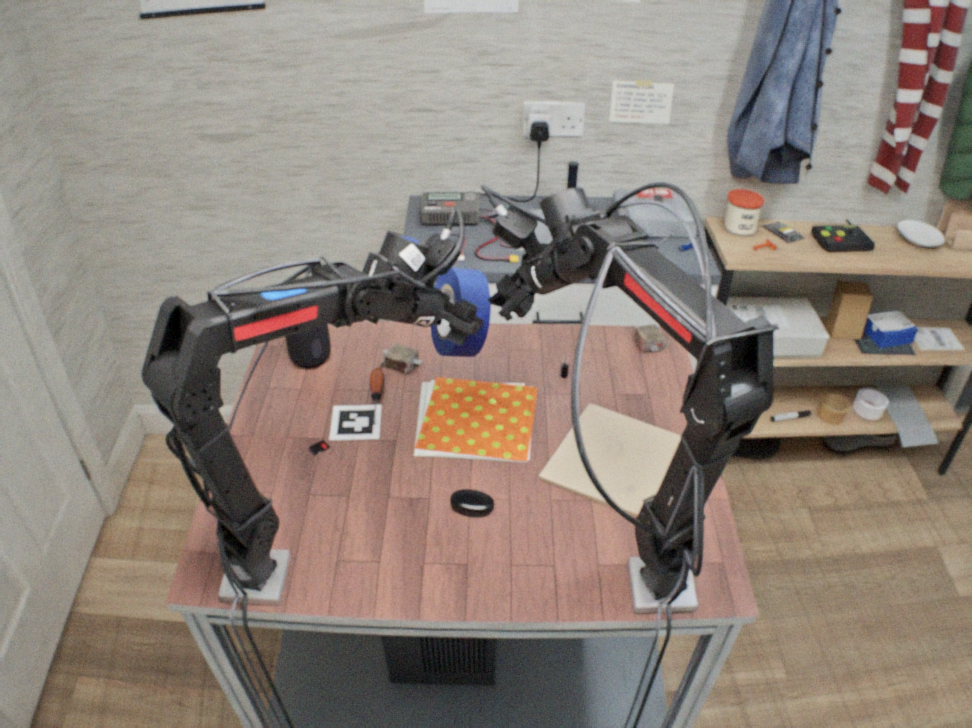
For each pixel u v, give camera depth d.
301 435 1.308
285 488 1.212
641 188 0.897
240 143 1.825
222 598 1.031
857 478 2.337
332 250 2.032
